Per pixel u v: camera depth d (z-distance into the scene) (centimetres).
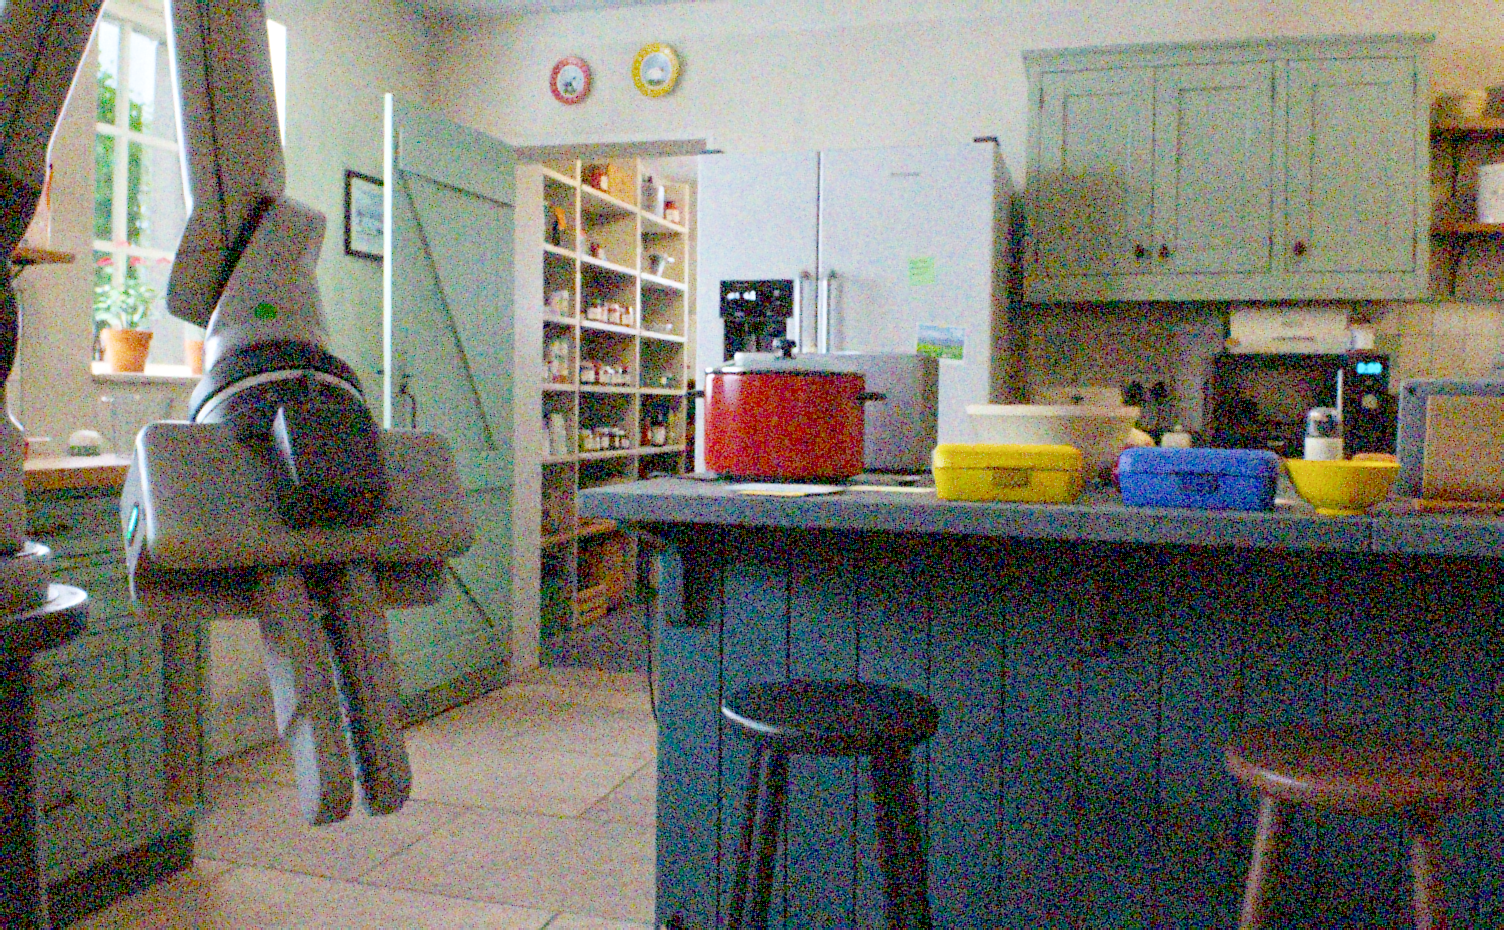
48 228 291.4
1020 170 426.4
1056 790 194.8
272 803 334.9
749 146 452.8
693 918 212.0
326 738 38.7
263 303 46.4
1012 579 195.9
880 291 360.1
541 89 475.1
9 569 61.6
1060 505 169.9
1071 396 388.9
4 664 62.3
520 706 445.3
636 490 185.7
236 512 40.4
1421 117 361.4
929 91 434.4
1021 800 196.3
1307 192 370.8
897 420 238.6
